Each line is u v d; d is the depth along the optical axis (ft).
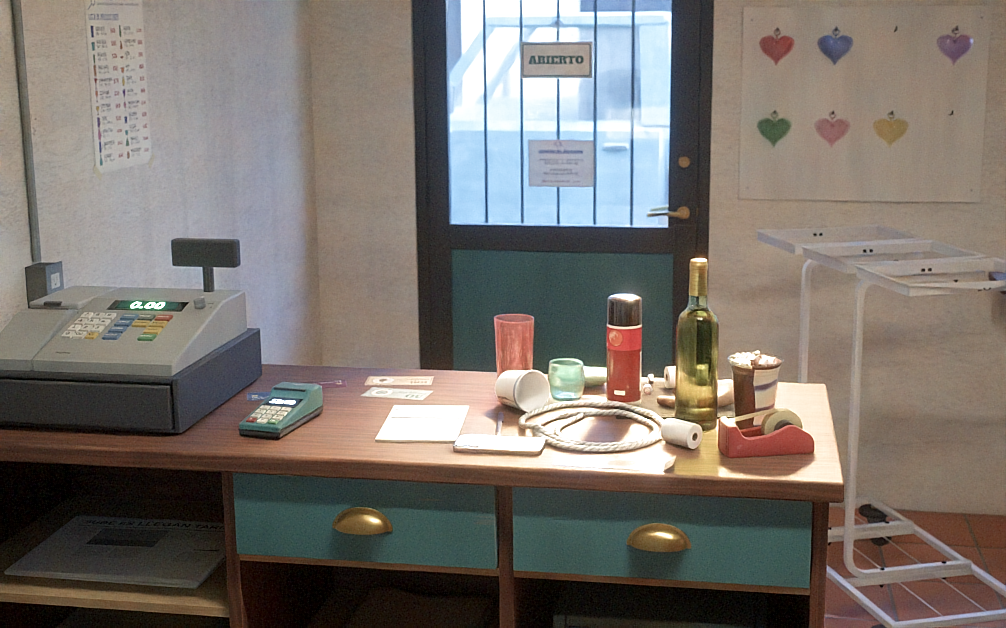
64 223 9.873
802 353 12.617
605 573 7.324
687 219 14.926
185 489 9.628
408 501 7.438
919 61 14.070
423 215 15.429
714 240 14.868
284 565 8.516
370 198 15.445
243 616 7.838
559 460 7.332
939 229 14.434
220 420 8.138
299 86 14.879
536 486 7.235
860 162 14.375
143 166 11.126
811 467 7.190
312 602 9.092
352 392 8.733
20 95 9.183
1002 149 14.163
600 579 7.400
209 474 9.572
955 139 14.164
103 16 10.363
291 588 8.661
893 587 13.056
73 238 10.010
